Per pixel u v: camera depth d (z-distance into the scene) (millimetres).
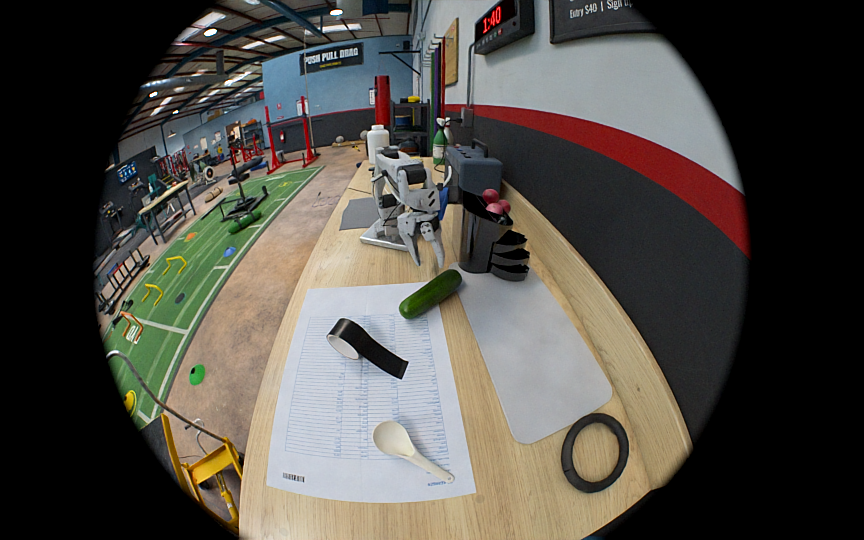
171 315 1348
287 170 5131
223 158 9775
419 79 4057
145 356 913
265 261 2066
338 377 339
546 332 401
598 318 360
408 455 232
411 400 314
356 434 266
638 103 206
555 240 512
